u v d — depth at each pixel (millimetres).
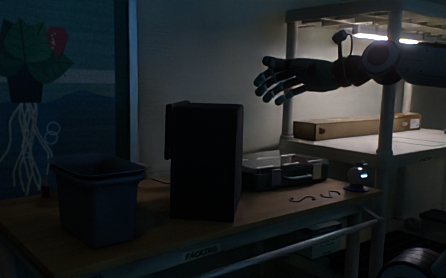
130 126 1346
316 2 1840
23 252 893
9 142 1146
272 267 1878
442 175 2775
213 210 979
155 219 987
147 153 1423
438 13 1430
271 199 1174
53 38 1182
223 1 1538
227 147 959
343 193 1259
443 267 850
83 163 958
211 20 1516
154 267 862
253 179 1241
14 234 880
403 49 878
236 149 973
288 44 1633
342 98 2036
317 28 1865
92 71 1260
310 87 1055
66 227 899
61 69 1205
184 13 1444
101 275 788
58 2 1178
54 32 1181
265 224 1009
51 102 1199
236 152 975
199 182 974
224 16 1549
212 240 950
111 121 1315
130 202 833
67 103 1227
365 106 2159
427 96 2529
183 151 970
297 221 1123
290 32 1623
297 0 1768
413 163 1454
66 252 797
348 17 1549
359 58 931
